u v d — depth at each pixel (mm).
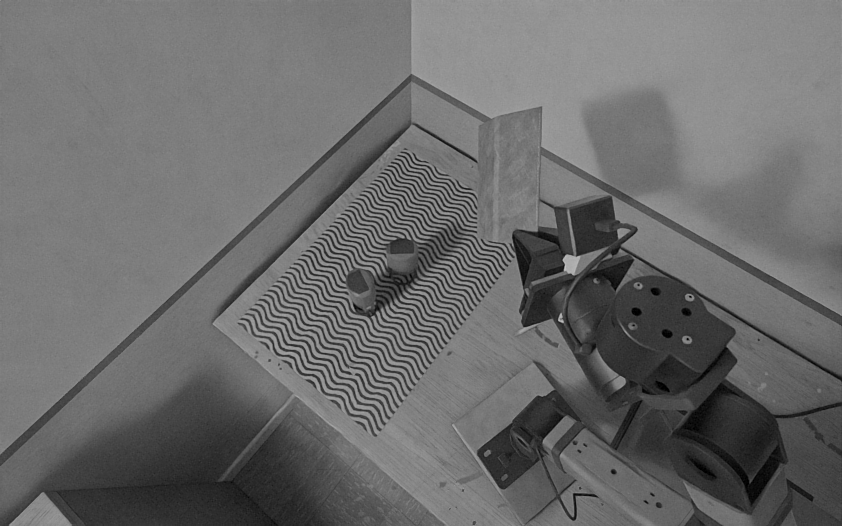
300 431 1622
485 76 862
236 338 867
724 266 841
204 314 870
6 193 460
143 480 1054
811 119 572
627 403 390
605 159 830
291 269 931
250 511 1411
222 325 878
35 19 398
